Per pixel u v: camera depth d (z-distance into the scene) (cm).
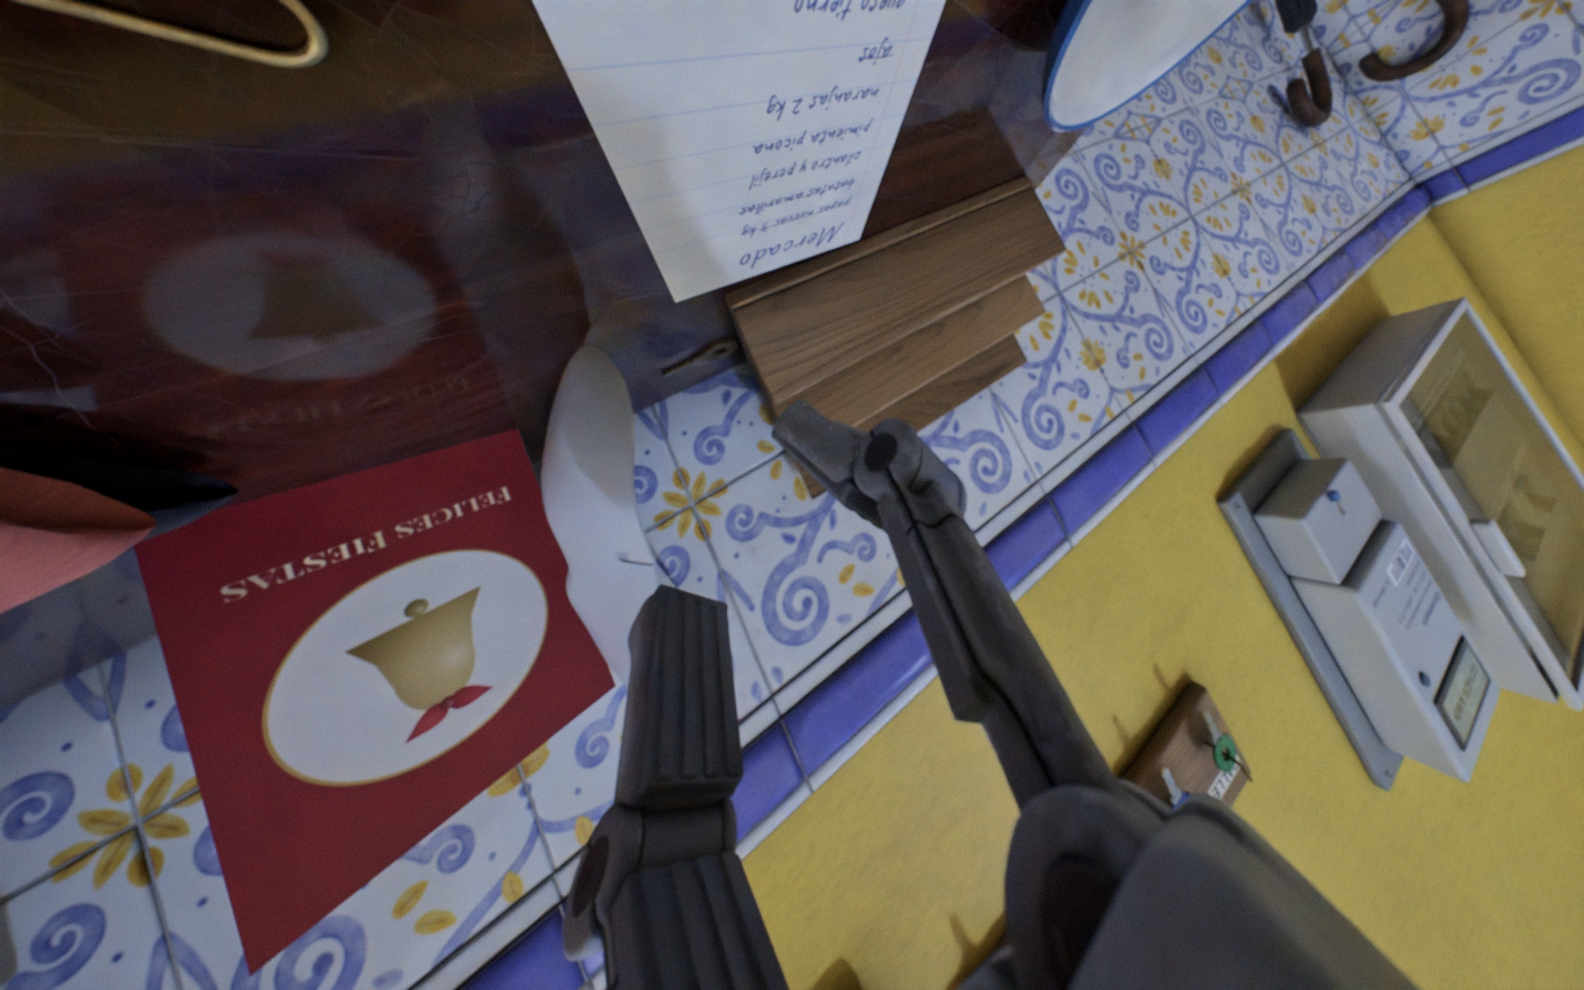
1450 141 68.6
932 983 26.6
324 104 6.9
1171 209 51.7
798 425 9.2
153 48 5.5
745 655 27.2
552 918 21.5
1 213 6.1
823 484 7.8
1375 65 69.8
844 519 31.2
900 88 12.7
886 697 28.3
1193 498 42.6
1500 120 63.9
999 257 25.5
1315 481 42.0
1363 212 65.6
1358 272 60.2
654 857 6.0
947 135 18.2
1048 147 25.8
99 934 17.9
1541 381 70.6
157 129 6.2
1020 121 20.7
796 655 28.1
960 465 35.0
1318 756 39.3
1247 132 61.4
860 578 30.5
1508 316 70.9
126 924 18.2
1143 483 41.3
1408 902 38.3
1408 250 68.8
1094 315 43.6
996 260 25.4
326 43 6.2
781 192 14.1
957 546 5.6
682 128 9.9
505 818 22.3
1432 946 37.9
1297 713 39.9
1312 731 39.8
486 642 17.3
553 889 22.0
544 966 20.9
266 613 14.1
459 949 20.9
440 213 9.5
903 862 27.8
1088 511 36.6
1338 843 37.7
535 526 19.9
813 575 29.6
